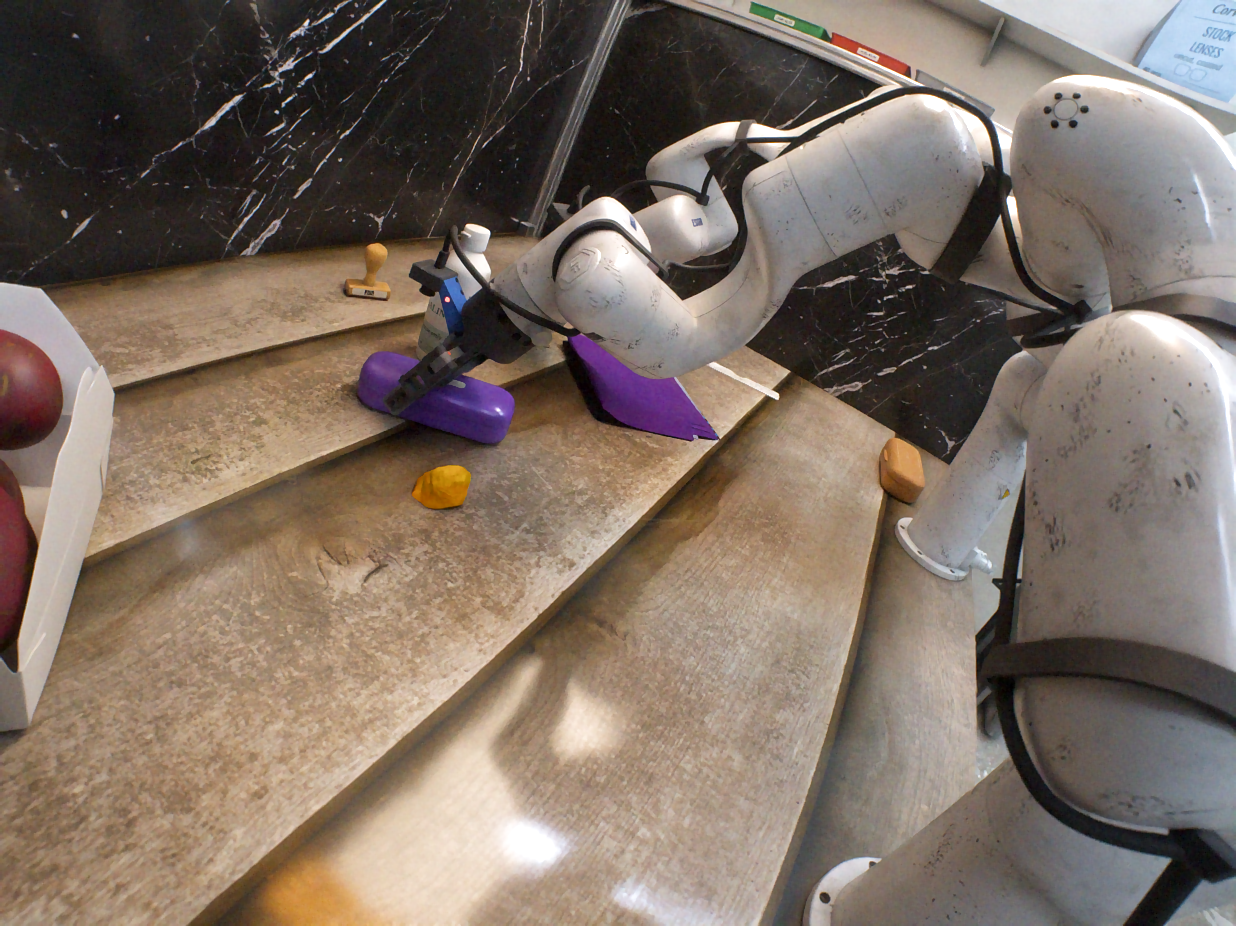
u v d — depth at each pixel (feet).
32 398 1.004
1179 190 0.810
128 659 1.021
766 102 3.890
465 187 3.919
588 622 1.680
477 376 2.596
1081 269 1.135
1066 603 0.656
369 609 1.428
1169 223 0.824
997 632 0.752
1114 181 0.883
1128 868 0.682
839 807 1.402
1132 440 0.627
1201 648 0.501
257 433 1.769
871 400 4.147
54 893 0.706
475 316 1.936
